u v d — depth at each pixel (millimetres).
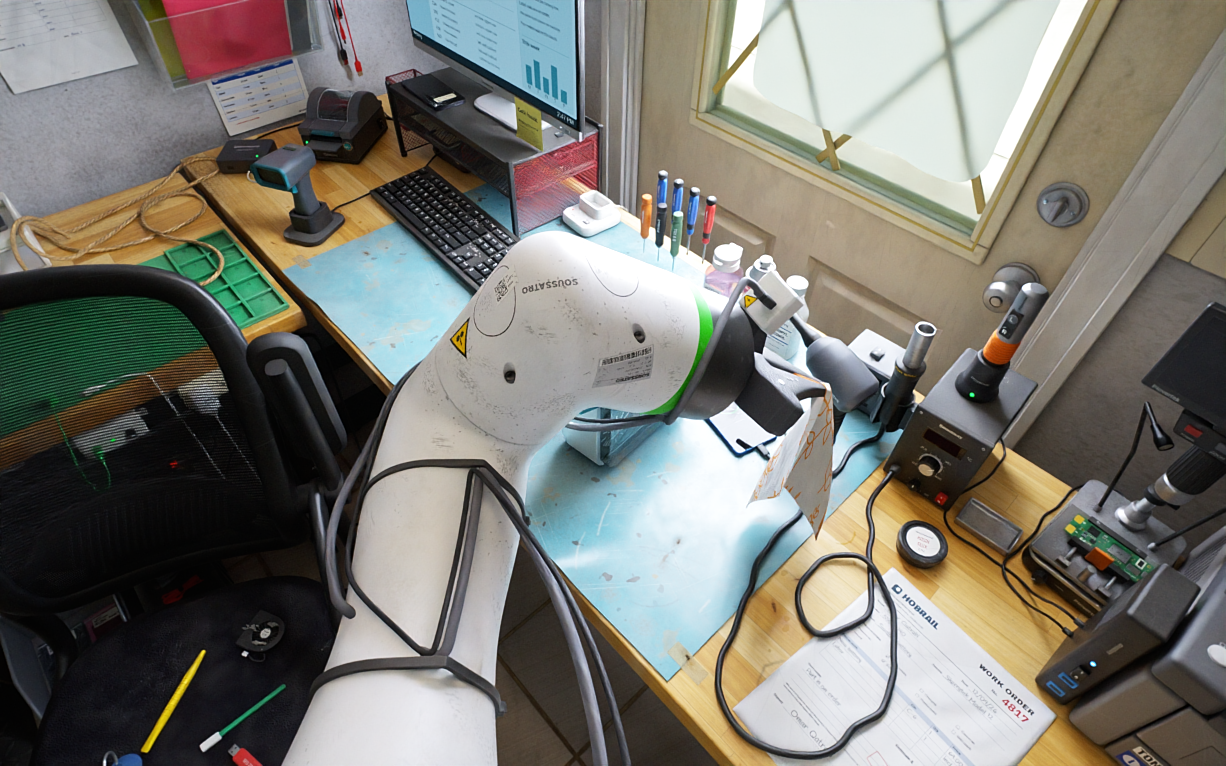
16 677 1368
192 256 1257
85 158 1382
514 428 420
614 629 776
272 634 1065
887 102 1055
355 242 1274
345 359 2144
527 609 1613
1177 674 581
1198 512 982
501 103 1319
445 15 1224
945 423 813
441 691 319
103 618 1563
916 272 1168
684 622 781
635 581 815
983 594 814
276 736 969
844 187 1176
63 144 1344
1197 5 741
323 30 1562
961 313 1142
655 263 1248
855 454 953
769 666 751
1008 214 1003
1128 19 790
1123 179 873
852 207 1199
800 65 1138
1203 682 567
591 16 1409
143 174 1470
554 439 961
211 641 1061
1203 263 824
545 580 335
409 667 318
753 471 929
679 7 1265
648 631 773
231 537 1069
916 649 767
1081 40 823
